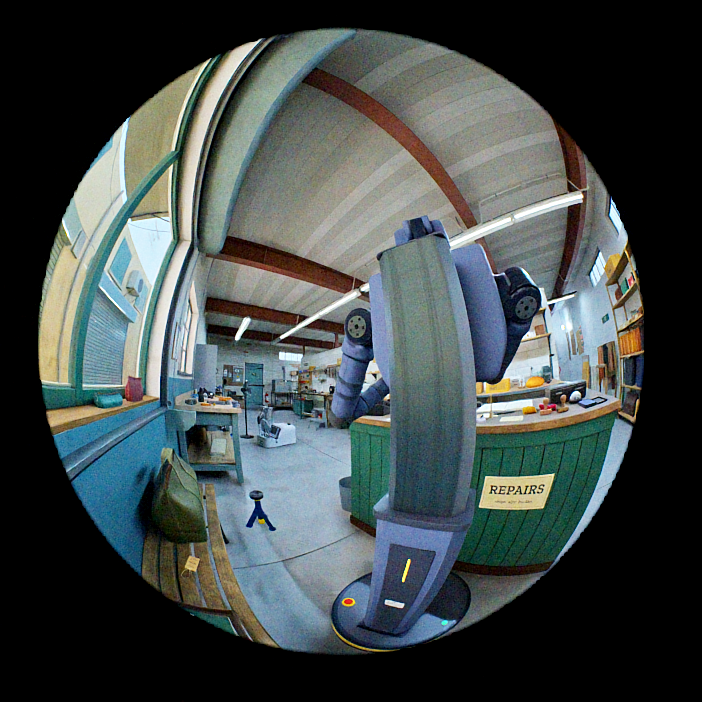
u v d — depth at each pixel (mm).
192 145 398
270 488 1542
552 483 232
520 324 317
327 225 2139
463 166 1071
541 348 1673
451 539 136
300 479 1839
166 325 1015
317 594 338
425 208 1765
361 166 1314
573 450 206
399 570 152
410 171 1306
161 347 957
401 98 543
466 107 406
